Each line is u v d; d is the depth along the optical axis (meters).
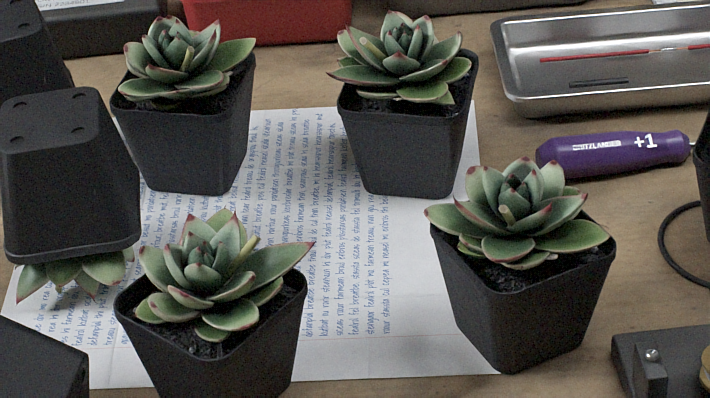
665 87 0.860
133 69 0.819
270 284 0.663
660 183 0.823
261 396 0.693
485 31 0.962
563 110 0.873
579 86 0.890
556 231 0.690
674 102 0.874
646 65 0.913
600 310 0.744
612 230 0.793
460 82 0.820
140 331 0.665
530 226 0.674
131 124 0.809
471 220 0.675
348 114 0.788
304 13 0.946
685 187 0.819
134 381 0.724
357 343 0.735
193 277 0.650
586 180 0.829
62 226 0.740
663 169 0.833
